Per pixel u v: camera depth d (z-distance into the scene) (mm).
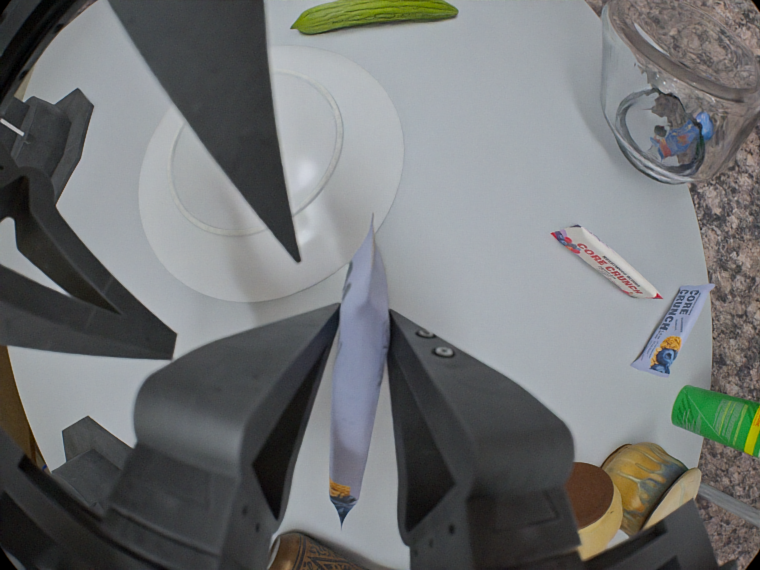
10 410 516
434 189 251
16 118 125
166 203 214
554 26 273
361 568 209
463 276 250
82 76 224
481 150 255
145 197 219
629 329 263
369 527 237
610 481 174
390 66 253
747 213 180
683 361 271
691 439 273
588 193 263
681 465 165
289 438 67
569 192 261
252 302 238
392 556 237
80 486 145
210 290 228
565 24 275
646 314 265
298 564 178
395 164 240
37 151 168
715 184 227
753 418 121
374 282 79
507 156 257
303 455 236
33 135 152
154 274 232
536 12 272
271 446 65
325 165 225
